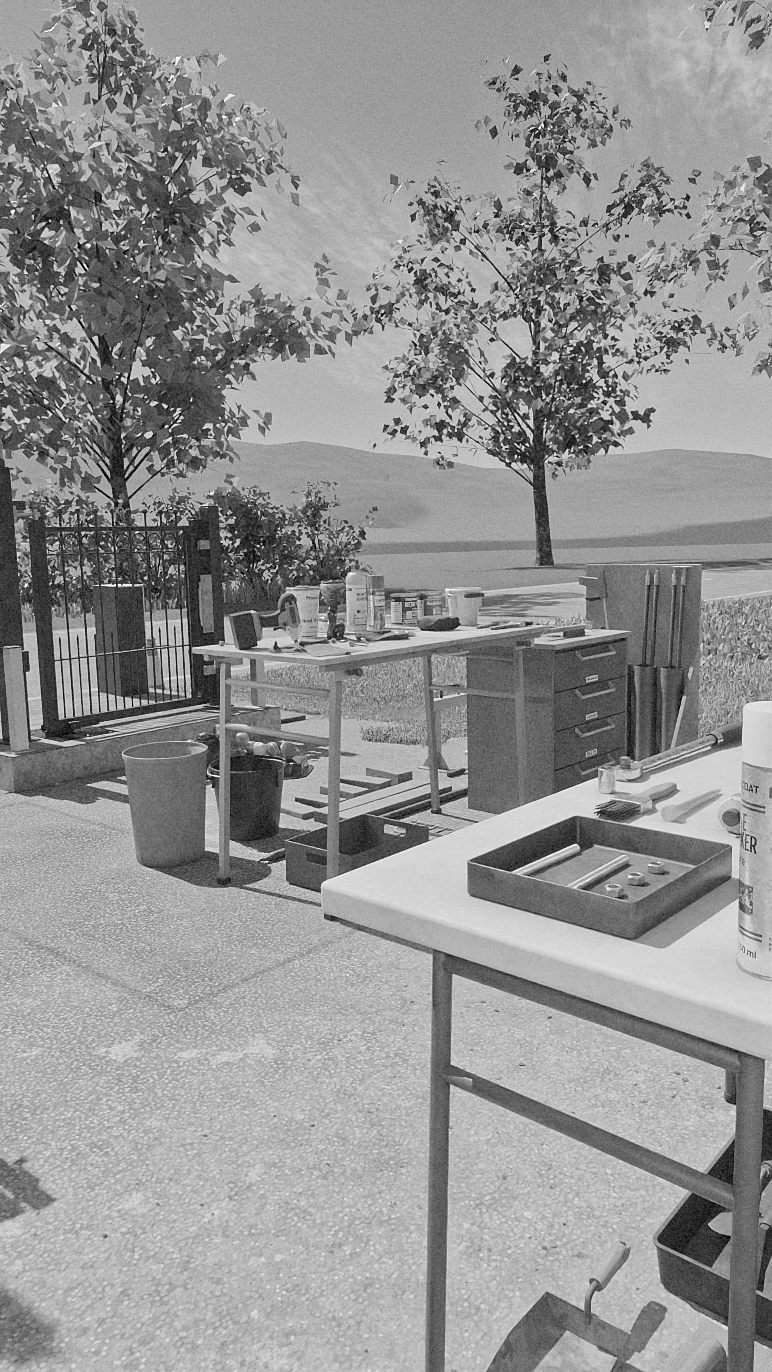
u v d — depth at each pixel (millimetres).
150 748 3729
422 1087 2105
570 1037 2298
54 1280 1595
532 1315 1451
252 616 3141
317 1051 2260
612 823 1266
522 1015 2405
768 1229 1501
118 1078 2172
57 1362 1441
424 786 4417
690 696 4675
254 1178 1824
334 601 3363
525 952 997
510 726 4018
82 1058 2260
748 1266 976
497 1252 1627
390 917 1117
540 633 3736
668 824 1388
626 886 1139
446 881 1179
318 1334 1473
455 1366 1414
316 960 2741
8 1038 2362
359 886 1168
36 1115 2044
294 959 2751
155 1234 1689
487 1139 1923
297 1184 1805
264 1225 1702
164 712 5750
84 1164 1881
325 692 2988
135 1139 1952
